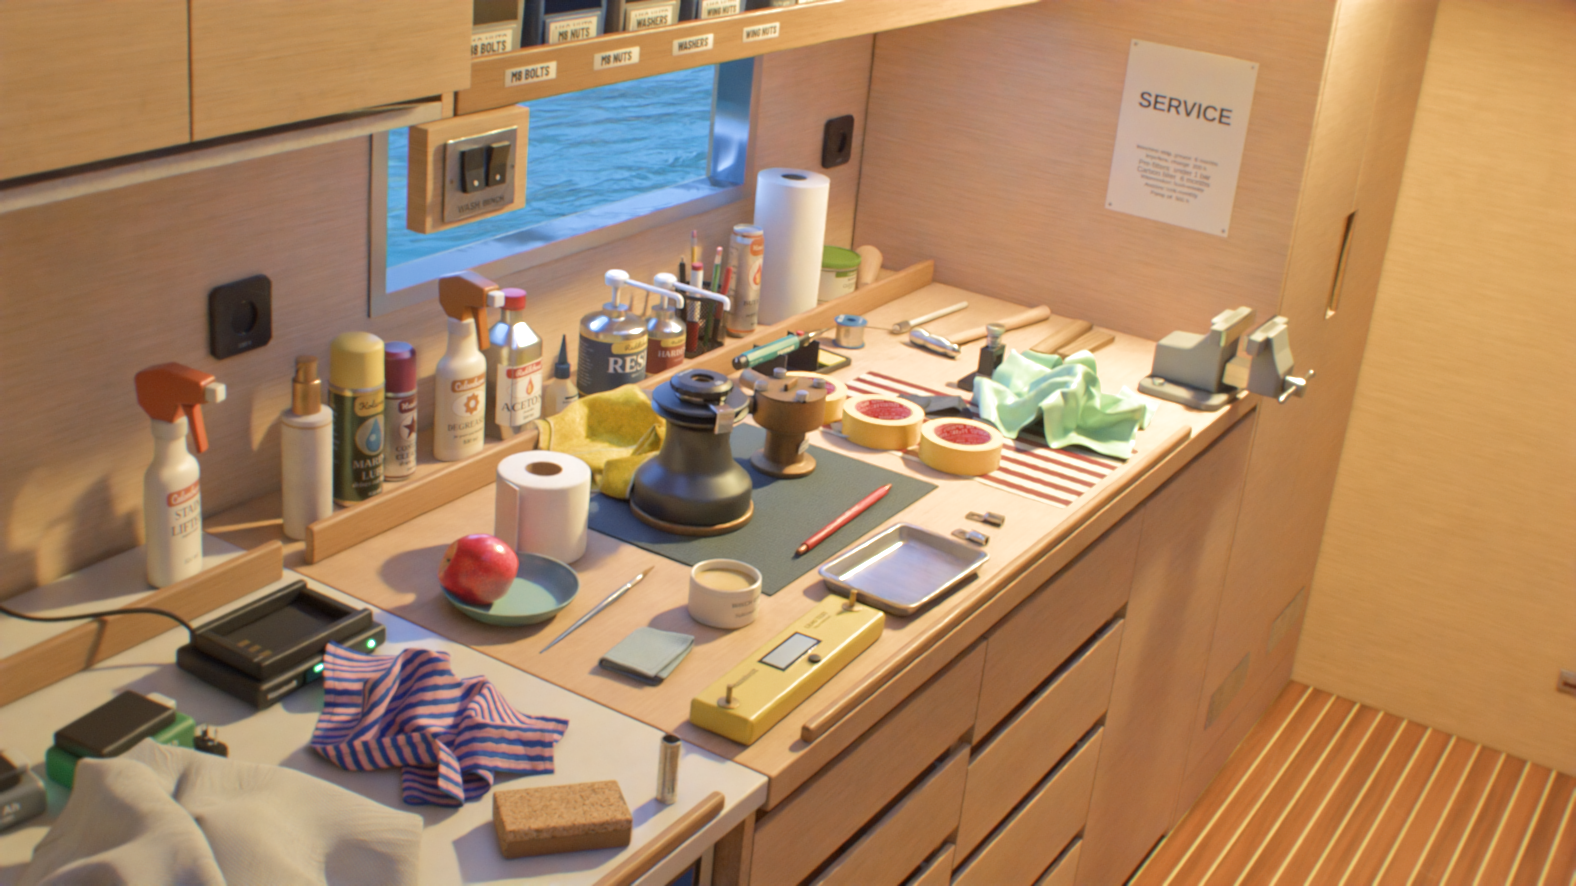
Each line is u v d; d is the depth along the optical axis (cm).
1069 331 291.1
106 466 188.0
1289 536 338.2
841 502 222.7
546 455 203.7
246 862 132.4
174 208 186.4
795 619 194.1
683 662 183.2
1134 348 290.1
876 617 190.1
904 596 200.9
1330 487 359.4
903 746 195.3
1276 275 280.8
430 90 156.6
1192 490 268.5
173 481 182.6
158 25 129.4
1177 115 281.8
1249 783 339.5
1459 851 324.2
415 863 140.1
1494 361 338.6
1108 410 252.8
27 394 176.6
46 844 139.3
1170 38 279.0
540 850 150.3
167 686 169.0
